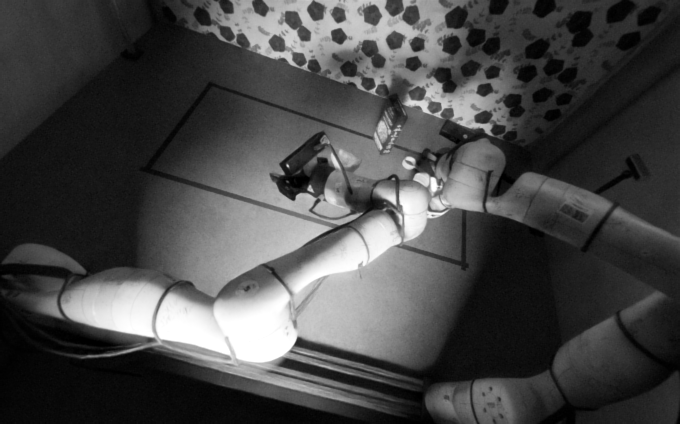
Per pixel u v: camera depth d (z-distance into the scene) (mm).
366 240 461
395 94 1463
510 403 545
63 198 895
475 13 1122
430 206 1162
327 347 862
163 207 953
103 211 904
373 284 990
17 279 463
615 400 421
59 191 902
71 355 413
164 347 746
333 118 1332
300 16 1258
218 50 1376
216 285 875
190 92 1214
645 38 1073
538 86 1292
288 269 396
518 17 1105
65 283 435
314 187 624
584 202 363
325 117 1324
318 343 862
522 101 1361
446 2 1113
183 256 893
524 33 1143
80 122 1032
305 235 1020
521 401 549
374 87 1455
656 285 328
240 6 1275
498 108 1412
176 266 875
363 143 1299
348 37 1288
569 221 369
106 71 1167
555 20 1089
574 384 446
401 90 1439
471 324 1001
